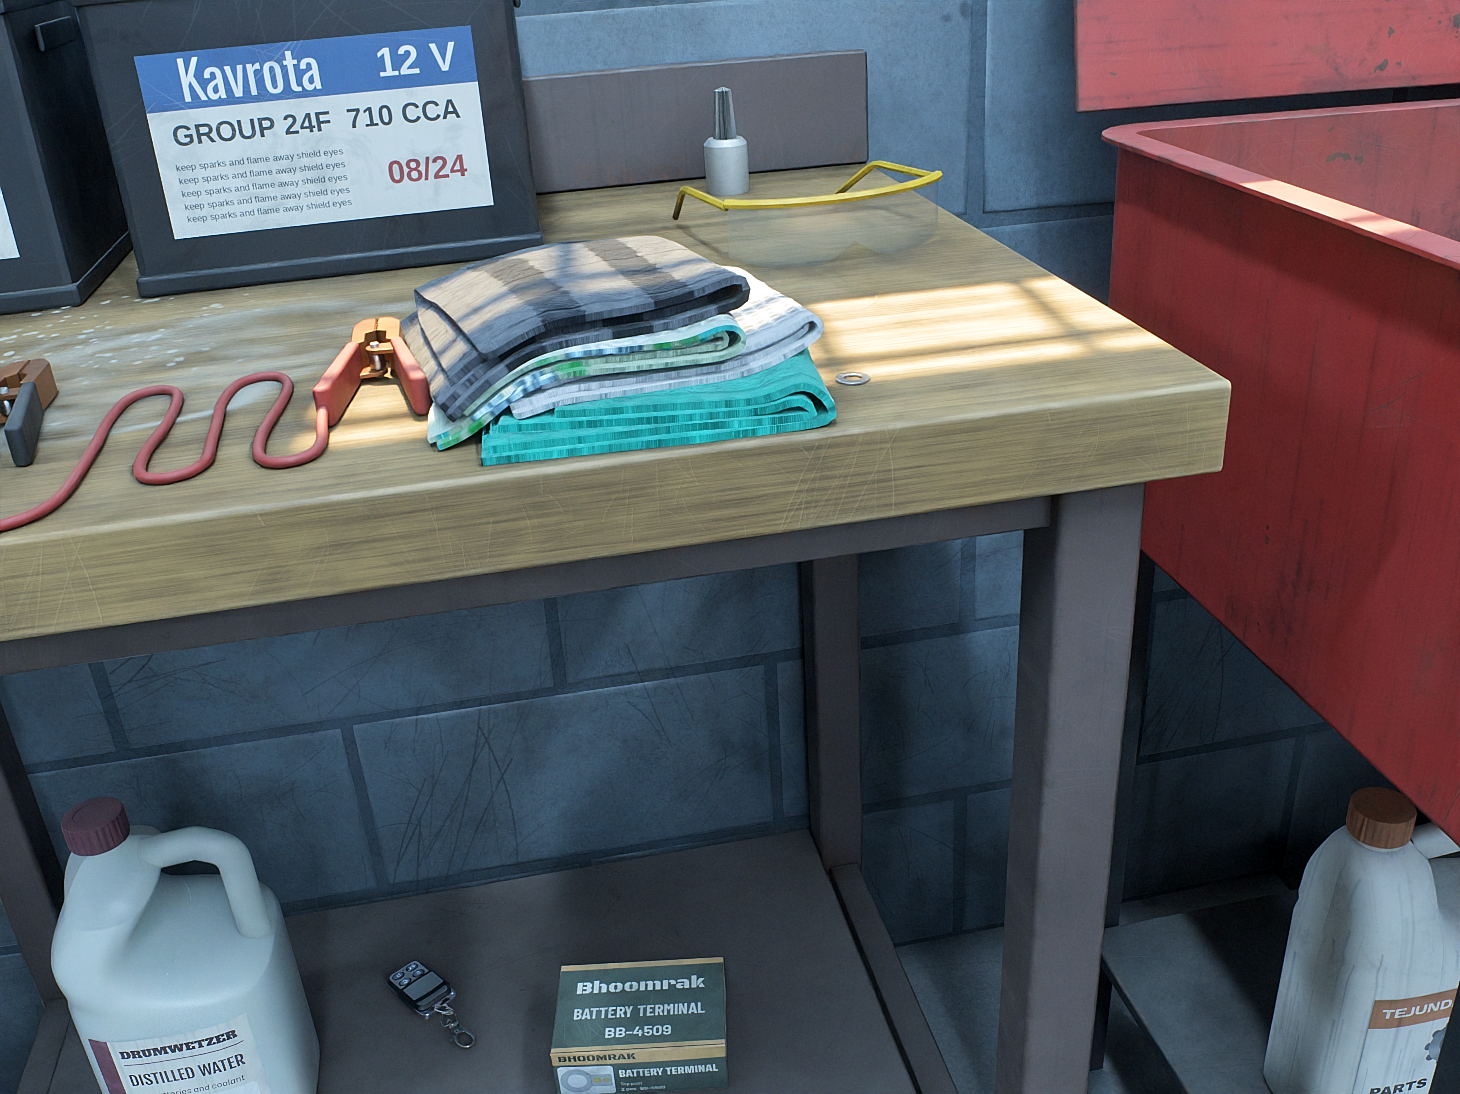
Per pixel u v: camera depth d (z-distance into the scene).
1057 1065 0.788
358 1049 1.128
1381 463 0.695
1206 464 0.604
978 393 0.591
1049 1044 0.779
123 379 0.685
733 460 0.557
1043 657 0.666
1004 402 0.580
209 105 0.794
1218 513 0.870
